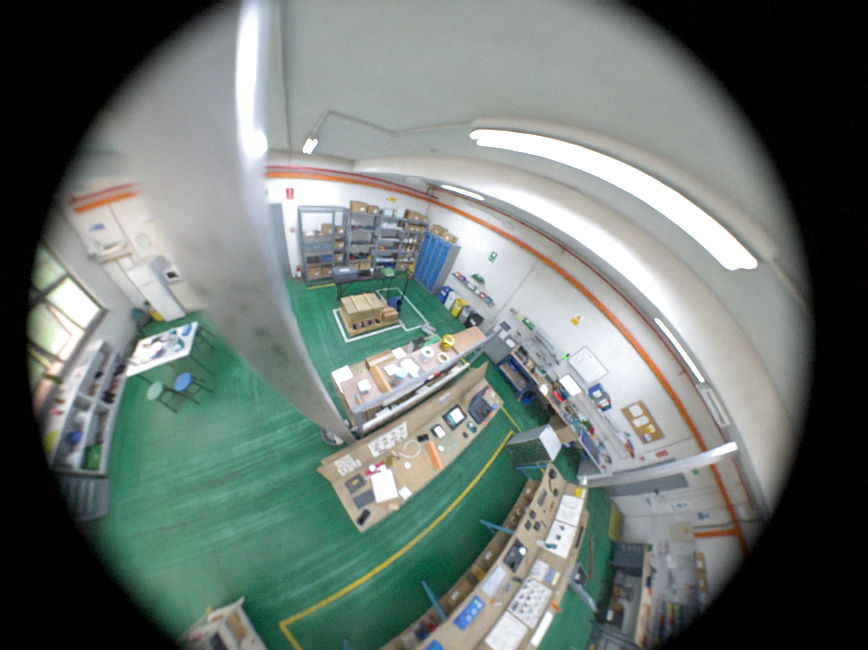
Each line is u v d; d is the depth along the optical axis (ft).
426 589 2.436
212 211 0.191
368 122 2.183
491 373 12.199
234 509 2.489
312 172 7.175
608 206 1.510
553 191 2.164
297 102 1.126
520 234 9.432
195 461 2.640
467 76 0.601
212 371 5.233
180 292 4.877
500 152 2.112
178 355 3.199
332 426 2.311
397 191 11.725
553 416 10.501
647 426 4.746
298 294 11.197
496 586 1.906
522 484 6.759
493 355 12.835
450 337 4.949
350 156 6.820
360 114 1.806
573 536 2.572
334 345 9.479
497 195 3.118
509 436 8.857
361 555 3.231
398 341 11.412
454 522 4.958
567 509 3.719
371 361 5.931
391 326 12.169
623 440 5.690
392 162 5.382
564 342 9.233
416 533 4.361
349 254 13.956
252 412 5.274
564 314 8.814
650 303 1.501
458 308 15.062
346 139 3.592
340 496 3.267
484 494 6.125
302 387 1.060
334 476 3.429
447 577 3.081
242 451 4.062
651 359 4.596
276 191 6.674
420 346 7.315
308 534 3.173
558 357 9.228
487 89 0.705
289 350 0.747
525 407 10.873
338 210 9.121
